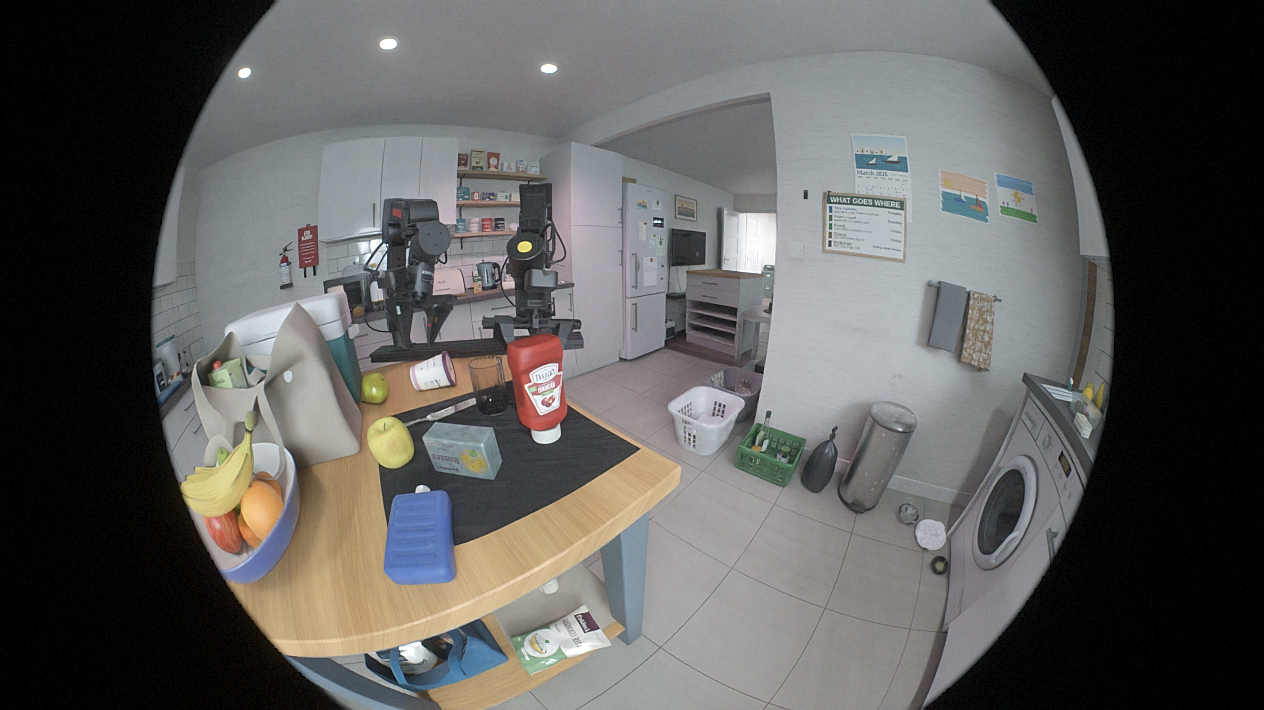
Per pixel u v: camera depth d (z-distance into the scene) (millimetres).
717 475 1449
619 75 1458
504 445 410
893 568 595
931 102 578
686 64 1299
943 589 322
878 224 1002
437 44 789
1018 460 272
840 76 877
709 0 708
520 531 259
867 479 968
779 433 1548
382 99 1060
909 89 638
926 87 558
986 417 641
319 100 665
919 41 395
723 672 427
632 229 2735
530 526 268
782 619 587
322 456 252
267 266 916
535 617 513
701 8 774
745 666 432
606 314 2807
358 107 998
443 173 1684
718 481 1402
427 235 392
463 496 294
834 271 1225
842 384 1276
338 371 365
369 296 1424
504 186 2353
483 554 219
